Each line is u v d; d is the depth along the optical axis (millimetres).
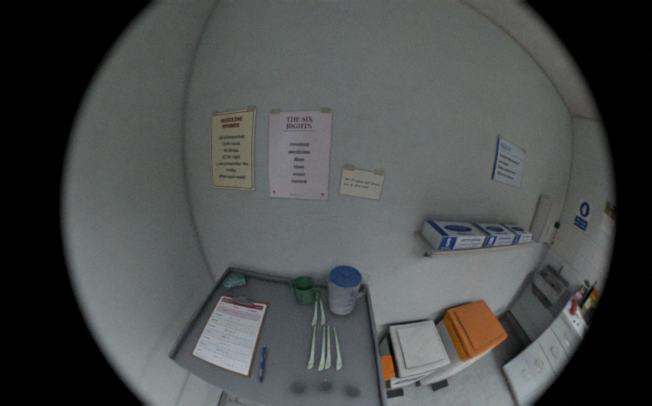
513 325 852
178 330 370
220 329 375
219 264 695
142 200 306
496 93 387
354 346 415
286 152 510
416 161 517
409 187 549
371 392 256
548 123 362
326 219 594
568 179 461
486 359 663
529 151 457
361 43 375
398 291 732
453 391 507
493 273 735
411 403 526
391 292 733
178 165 479
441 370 548
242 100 442
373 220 594
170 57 218
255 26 324
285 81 427
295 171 533
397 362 549
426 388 625
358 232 611
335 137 496
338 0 289
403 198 564
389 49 378
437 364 484
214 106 440
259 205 578
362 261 660
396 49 376
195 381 288
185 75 348
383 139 495
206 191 558
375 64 404
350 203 572
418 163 519
